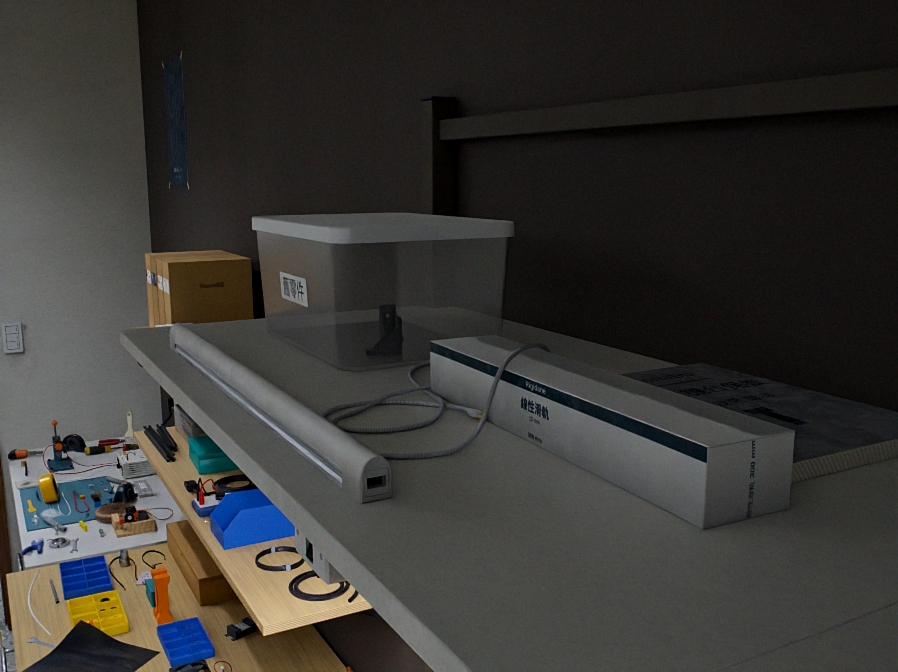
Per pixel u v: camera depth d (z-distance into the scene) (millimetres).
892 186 704
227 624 2116
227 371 802
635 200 976
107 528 2695
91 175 3442
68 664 1937
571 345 1037
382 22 1502
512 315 1222
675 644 374
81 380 3546
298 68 1885
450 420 719
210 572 2227
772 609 404
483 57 1228
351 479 545
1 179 3291
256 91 2161
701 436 504
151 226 3552
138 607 2199
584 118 989
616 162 999
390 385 840
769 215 815
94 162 3440
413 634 400
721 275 874
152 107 3321
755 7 807
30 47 3267
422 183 1326
